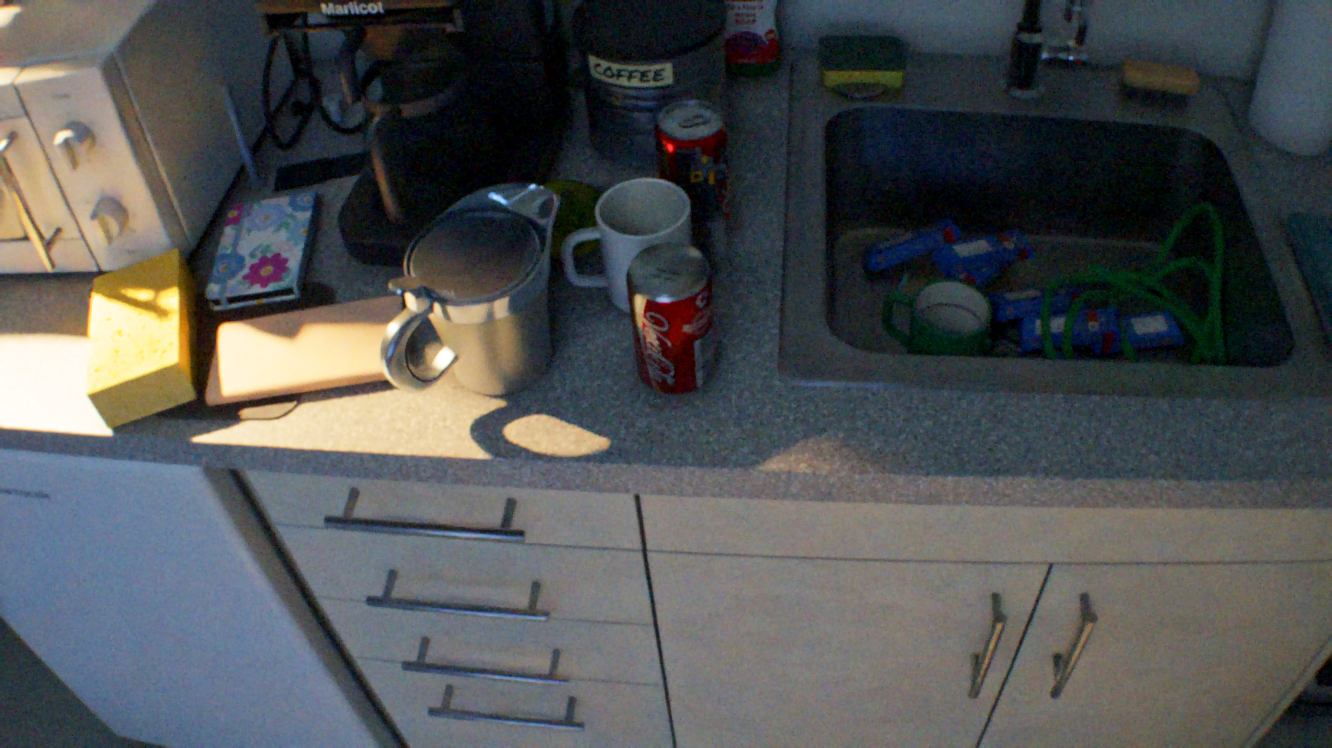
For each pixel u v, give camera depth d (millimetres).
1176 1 1171
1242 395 897
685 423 926
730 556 1058
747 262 1050
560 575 1116
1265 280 1015
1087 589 1049
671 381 925
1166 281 1238
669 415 933
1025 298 1188
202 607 1225
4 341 1061
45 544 1175
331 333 1001
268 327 1013
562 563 1099
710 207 999
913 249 1244
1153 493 863
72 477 1051
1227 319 1110
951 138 1222
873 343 1203
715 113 1020
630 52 1047
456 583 1153
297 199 1141
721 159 1019
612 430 926
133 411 959
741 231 1079
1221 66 1224
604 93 1104
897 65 1201
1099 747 1330
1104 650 1138
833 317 1230
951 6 1228
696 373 925
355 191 1104
